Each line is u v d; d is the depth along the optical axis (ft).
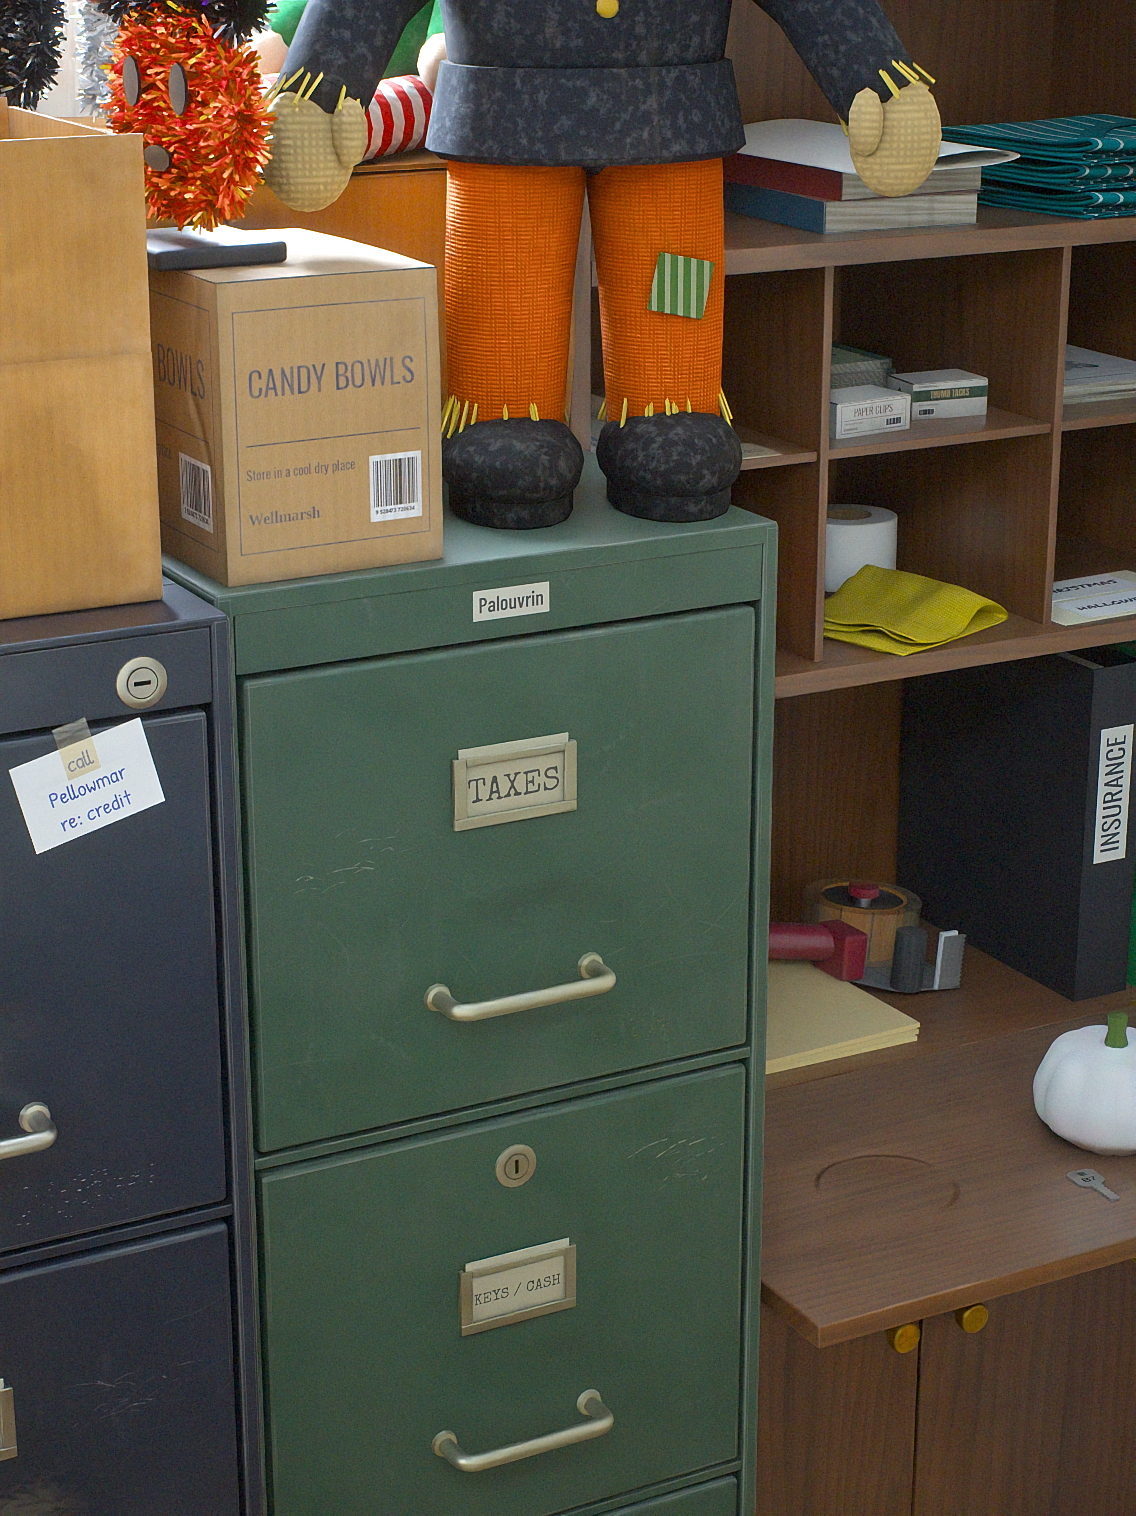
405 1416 5.864
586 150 5.413
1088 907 8.005
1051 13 8.211
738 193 7.301
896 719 8.650
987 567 7.707
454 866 5.554
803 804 8.570
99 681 4.916
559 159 5.415
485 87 5.436
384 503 5.315
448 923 5.584
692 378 5.714
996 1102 7.450
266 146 5.063
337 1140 5.613
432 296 5.251
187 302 5.164
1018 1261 6.624
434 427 5.323
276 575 5.245
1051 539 7.458
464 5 5.427
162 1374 5.361
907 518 8.006
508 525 5.624
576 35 5.376
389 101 5.897
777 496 7.239
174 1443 5.416
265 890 5.369
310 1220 5.621
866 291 8.018
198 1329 5.371
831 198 6.935
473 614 5.421
